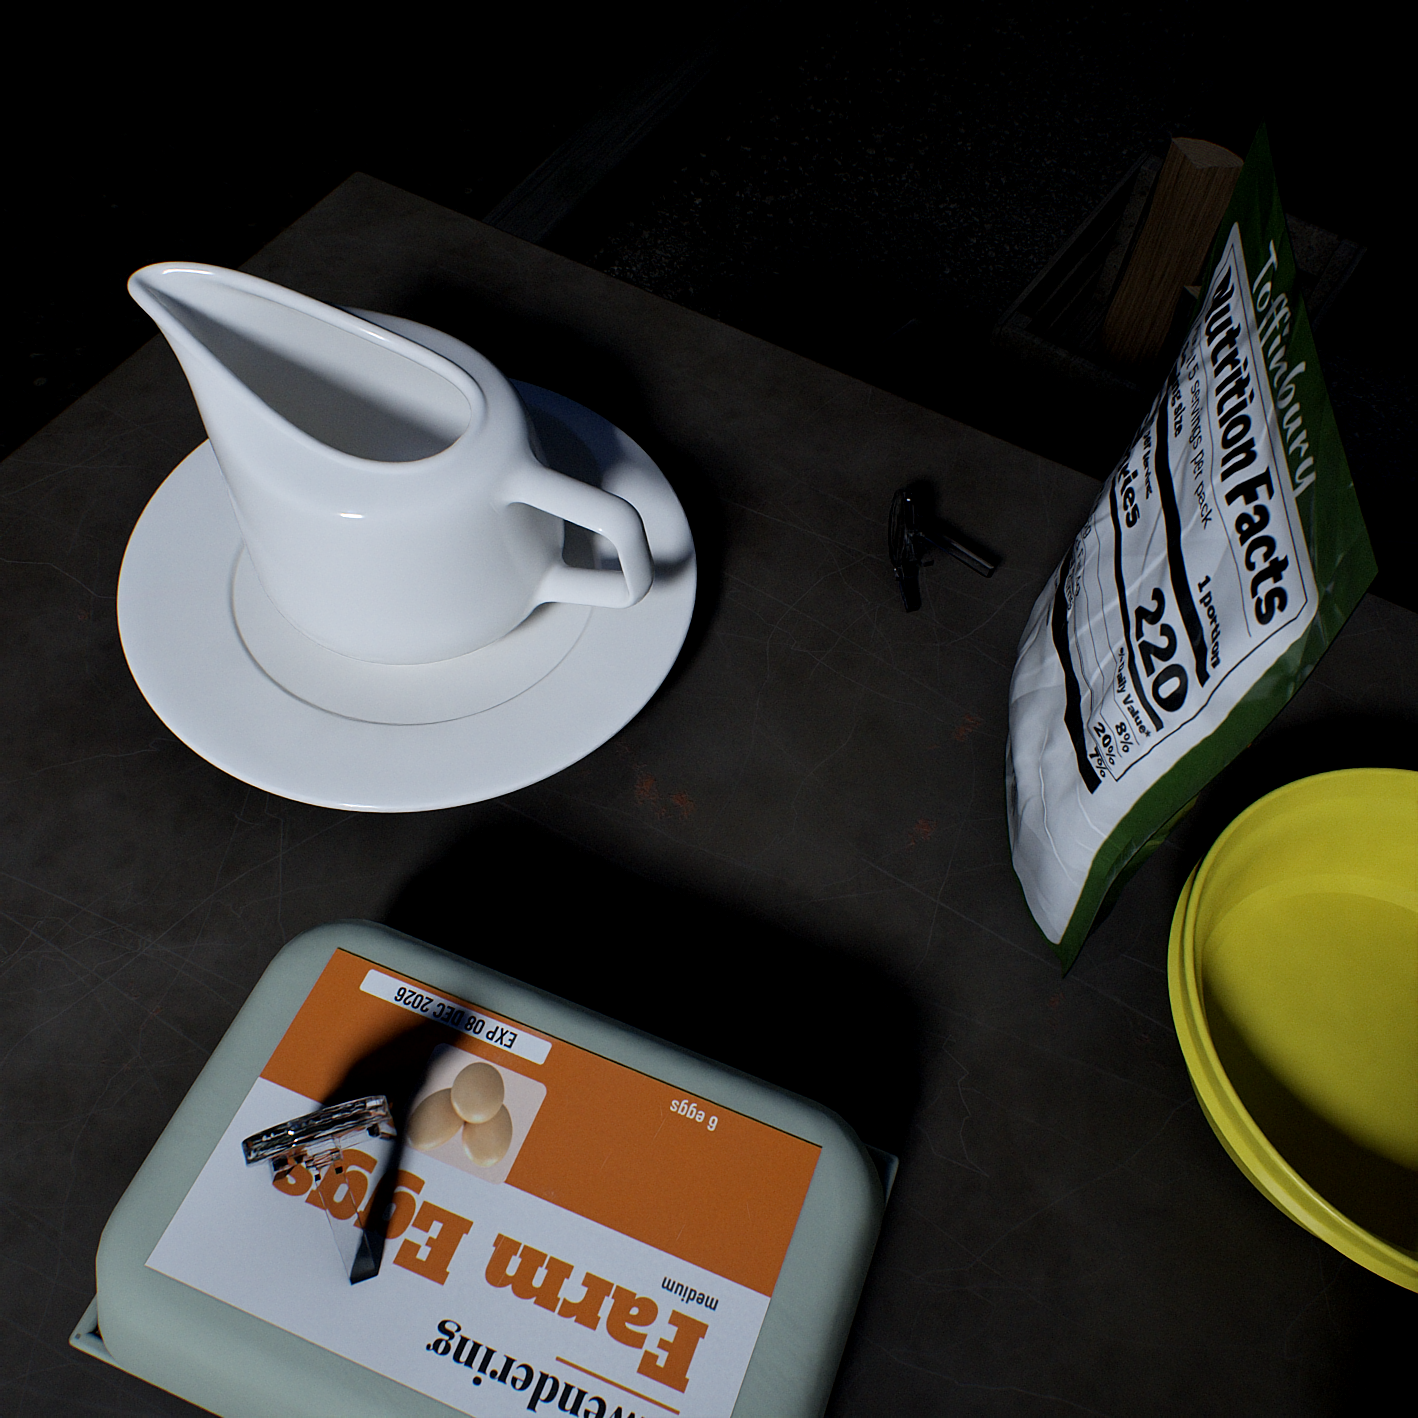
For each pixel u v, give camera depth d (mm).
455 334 515
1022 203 2179
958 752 425
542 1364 254
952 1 2519
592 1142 278
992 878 400
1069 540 480
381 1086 281
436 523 355
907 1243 339
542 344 516
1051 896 375
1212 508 289
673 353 519
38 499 453
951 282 2050
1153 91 2399
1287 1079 362
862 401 512
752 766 416
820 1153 281
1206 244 1769
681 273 2011
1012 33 2472
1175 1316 335
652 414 499
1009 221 2149
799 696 432
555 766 384
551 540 396
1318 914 391
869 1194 282
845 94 2314
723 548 465
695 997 372
